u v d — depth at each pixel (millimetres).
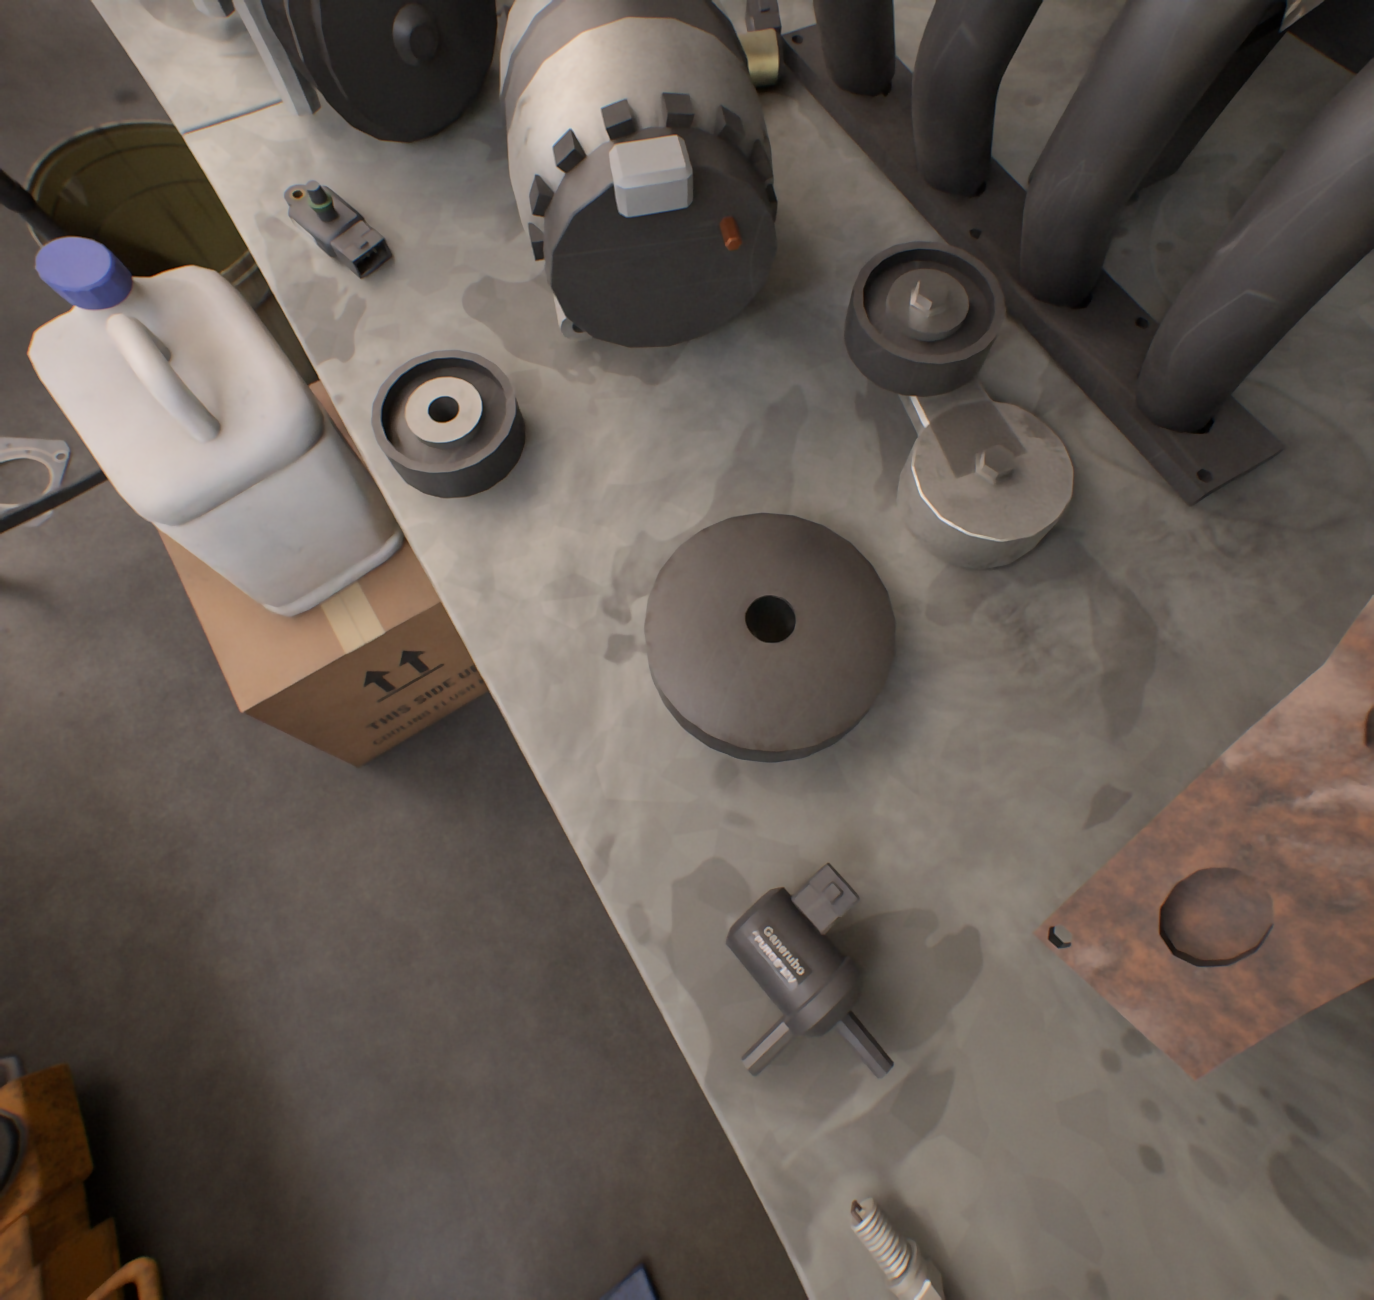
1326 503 434
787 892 351
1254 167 512
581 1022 1096
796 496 440
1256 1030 297
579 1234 1017
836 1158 334
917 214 506
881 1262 313
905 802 383
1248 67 458
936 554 424
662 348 474
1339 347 467
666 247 382
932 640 410
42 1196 968
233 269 1183
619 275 392
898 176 498
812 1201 330
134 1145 1062
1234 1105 342
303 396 742
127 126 1268
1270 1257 328
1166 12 330
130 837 1187
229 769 1218
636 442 452
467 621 417
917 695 401
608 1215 1022
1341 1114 343
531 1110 1062
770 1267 1004
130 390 731
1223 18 326
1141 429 430
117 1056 1094
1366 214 309
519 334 478
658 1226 1018
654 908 368
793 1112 340
